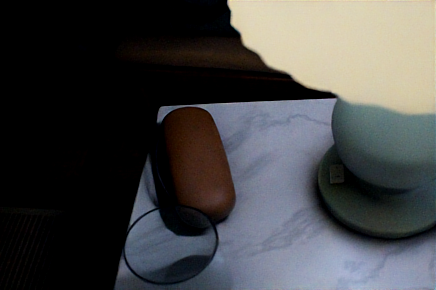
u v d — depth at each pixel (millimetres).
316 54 202
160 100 1415
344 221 406
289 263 399
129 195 1181
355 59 189
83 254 1071
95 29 1390
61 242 1104
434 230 393
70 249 1086
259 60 758
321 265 392
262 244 417
